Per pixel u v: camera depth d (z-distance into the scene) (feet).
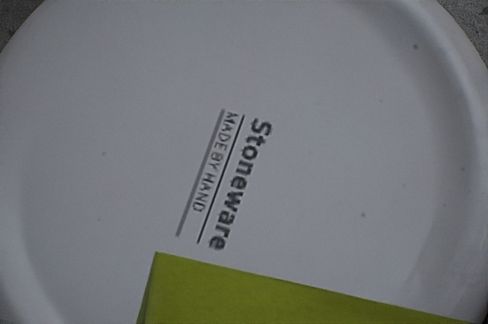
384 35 0.572
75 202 0.564
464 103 0.551
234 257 0.547
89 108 0.579
